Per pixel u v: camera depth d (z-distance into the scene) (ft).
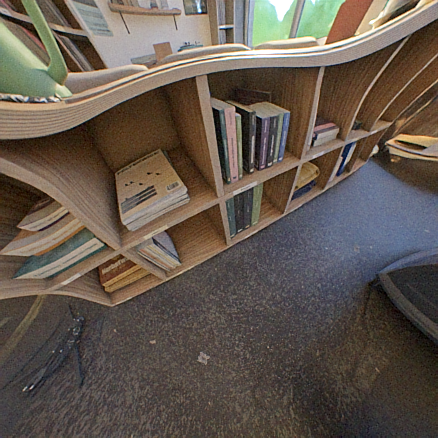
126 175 1.733
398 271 1.608
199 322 2.187
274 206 2.947
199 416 1.436
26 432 1.621
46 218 1.063
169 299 2.411
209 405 1.478
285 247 2.729
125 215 1.376
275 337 1.960
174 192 1.489
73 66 5.979
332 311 2.021
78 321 2.043
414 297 1.510
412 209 2.790
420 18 1.097
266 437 1.333
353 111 1.665
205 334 2.080
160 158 1.828
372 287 2.065
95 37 5.810
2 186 1.297
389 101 1.898
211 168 1.347
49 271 1.165
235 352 1.897
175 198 1.521
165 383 1.636
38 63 0.834
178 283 2.554
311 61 0.857
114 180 1.959
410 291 1.527
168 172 1.648
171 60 1.646
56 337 2.038
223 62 0.684
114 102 0.585
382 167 3.717
